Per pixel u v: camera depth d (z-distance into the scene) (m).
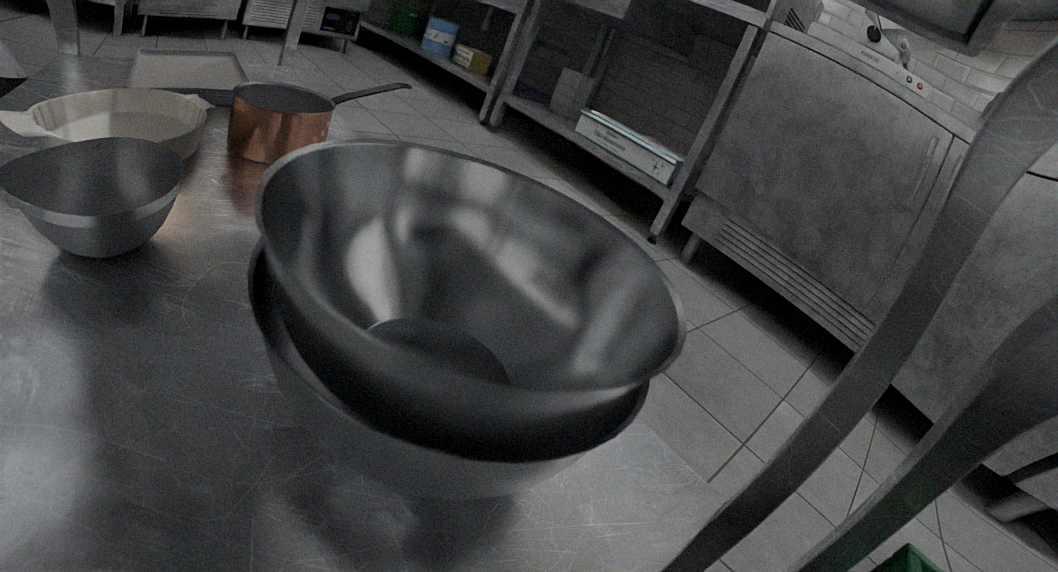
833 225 1.207
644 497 0.408
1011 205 0.805
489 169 0.452
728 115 2.083
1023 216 0.789
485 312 0.450
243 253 0.492
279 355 0.225
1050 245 0.761
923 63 1.370
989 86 1.199
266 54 2.174
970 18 0.223
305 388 0.224
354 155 0.378
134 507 0.212
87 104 0.564
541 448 0.371
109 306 0.334
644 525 0.378
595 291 0.423
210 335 0.375
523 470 0.244
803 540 0.655
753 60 1.959
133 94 0.644
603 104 2.586
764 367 1.182
